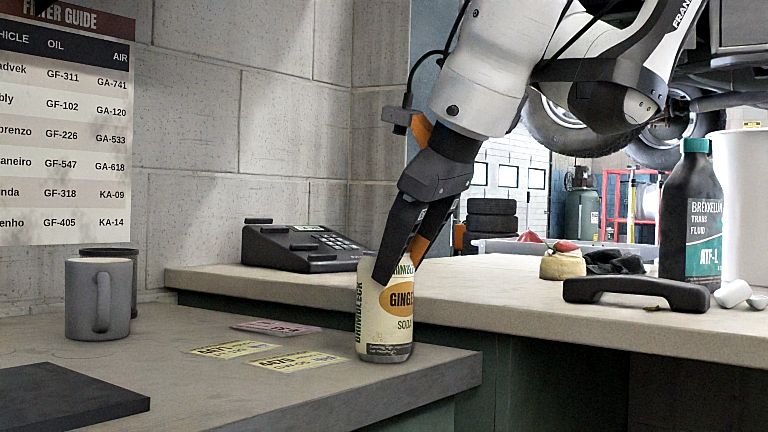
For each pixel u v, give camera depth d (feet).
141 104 4.258
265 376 2.618
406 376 2.723
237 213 4.859
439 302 3.365
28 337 3.172
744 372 4.192
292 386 2.492
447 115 2.608
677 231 3.778
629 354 4.516
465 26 2.575
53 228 3.852
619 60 2.450
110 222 4.112
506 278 4.383
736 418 4.228
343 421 2.444
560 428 3.733
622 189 51.777
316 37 5.404
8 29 3.635
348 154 5.757
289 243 4.531
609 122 2.541
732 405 4.230
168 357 2.872
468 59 2.562
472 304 3.275
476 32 2.528
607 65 2.461
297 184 5.297
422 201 2.633
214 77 4.669
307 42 5.328
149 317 3.772
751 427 4.171
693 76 15.248
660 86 2.516
